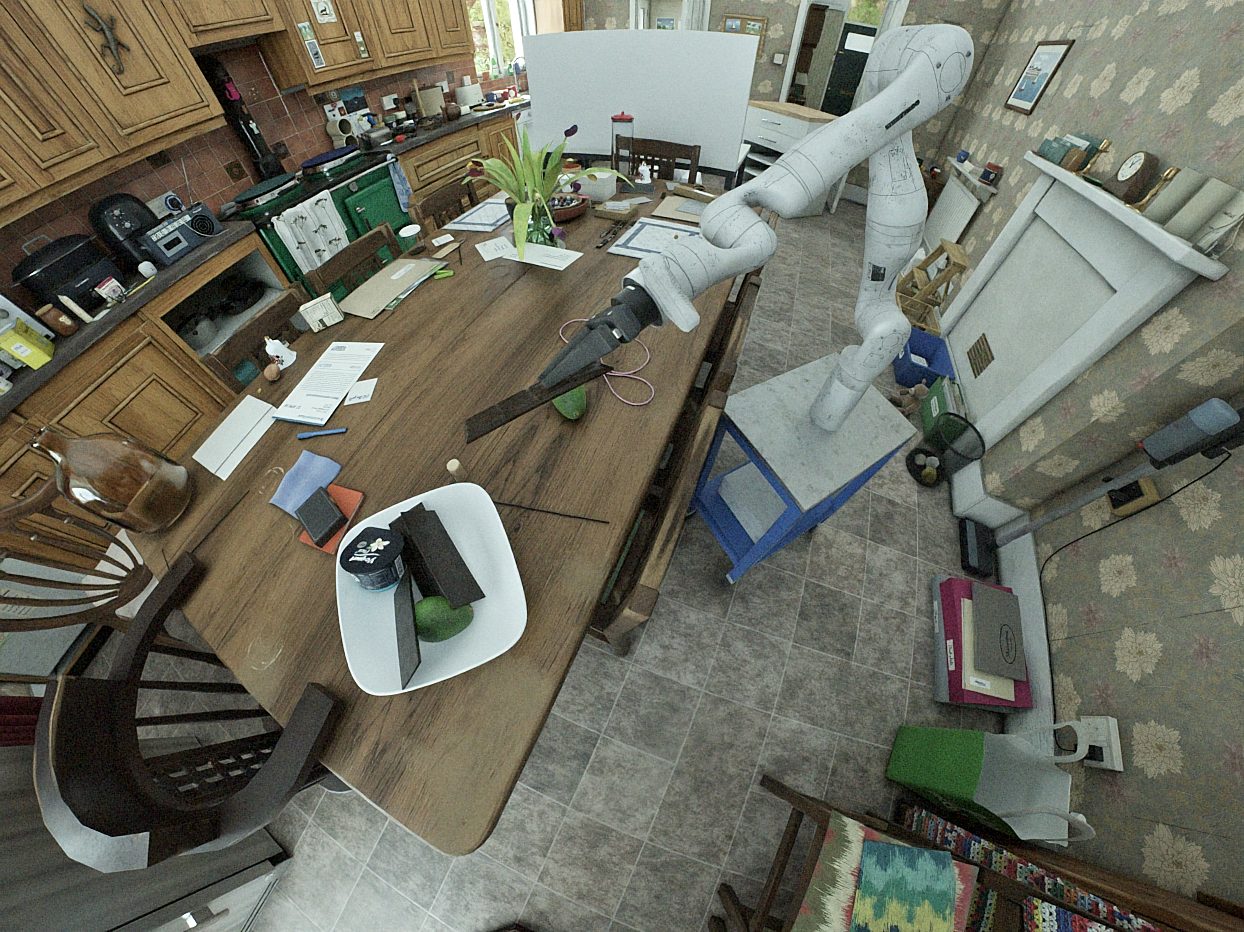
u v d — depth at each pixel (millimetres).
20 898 277
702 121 1542
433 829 375
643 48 1329
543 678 493
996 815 578
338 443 720
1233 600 456
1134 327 692
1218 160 461
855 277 2478
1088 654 763
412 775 412
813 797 834
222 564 565
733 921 636
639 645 1192
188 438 1348
